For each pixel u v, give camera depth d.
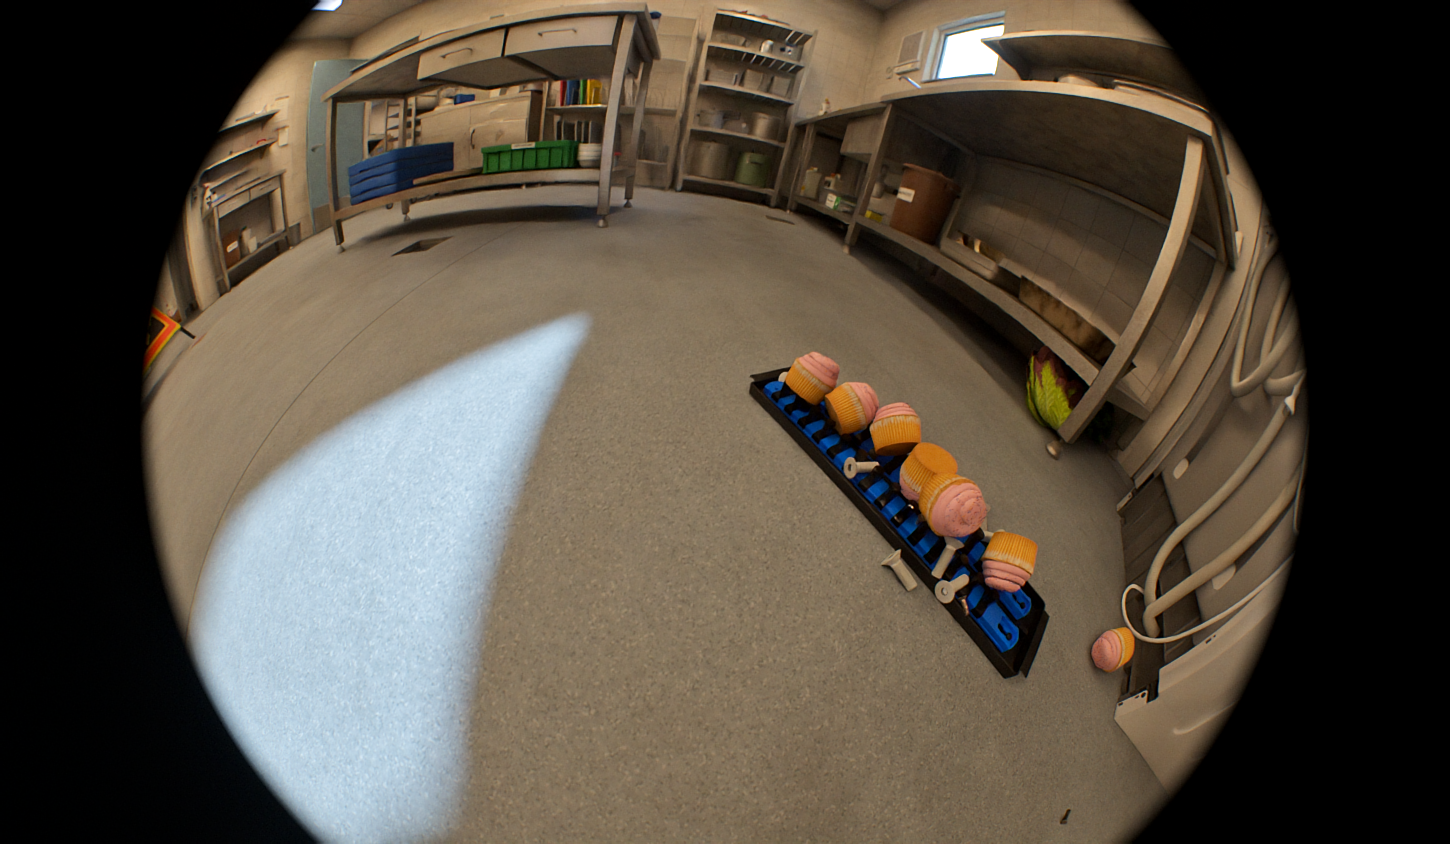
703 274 0.814
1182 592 0.125
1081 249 0.742
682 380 0.460
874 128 1.283
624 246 0.917
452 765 0.101
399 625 0.159
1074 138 0.400
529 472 0.303
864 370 0.592
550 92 1.912
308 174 0.914
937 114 0.884
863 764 0.158
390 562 0.191
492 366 0.408
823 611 0.257
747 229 1.469
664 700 0.186
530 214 1.230
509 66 0.668
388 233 1.015
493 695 0.154
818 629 0.245
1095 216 0.627
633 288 0.674
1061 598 0.276
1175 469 0.267
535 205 1.435
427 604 0.182
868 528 0.331
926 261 1.682
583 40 0.581
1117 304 0.629
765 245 1.243
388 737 0.089
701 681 0.201
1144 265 0.470
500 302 0.550
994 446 0.505
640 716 0.174
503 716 0.145
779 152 2.615
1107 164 0.372
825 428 0.400
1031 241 0.990
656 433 0.378
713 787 0.142
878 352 0.670
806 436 0.416
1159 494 0.304
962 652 0.231
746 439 0.398
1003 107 0.525
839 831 0.114
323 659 0.097
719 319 0.625
